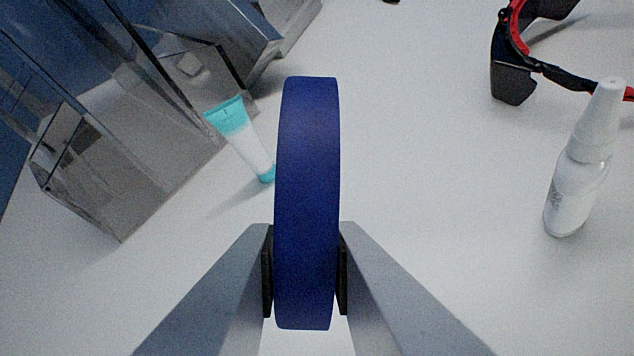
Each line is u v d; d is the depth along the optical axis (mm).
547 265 242
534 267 244
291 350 267
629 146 273
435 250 276
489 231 270
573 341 213
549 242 251
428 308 58
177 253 367
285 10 523
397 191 321
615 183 260
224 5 437
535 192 277
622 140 278
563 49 357
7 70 663
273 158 407
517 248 256
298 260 98
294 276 100
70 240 443
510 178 291
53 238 458
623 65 321
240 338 63
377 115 391
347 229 116
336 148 99
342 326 265
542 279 238
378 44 475
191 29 472
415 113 373
